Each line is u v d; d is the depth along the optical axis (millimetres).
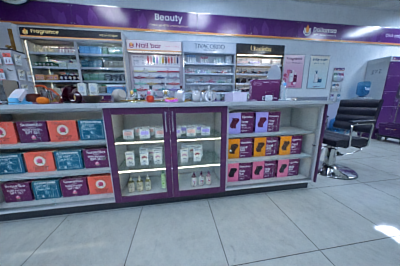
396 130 3130
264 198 1460
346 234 1063
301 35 3889
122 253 947
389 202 1385
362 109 1860
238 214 1260
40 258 923
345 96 4477
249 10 3595
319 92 4318
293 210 1298
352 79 4400
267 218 1214
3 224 1183
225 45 3455
